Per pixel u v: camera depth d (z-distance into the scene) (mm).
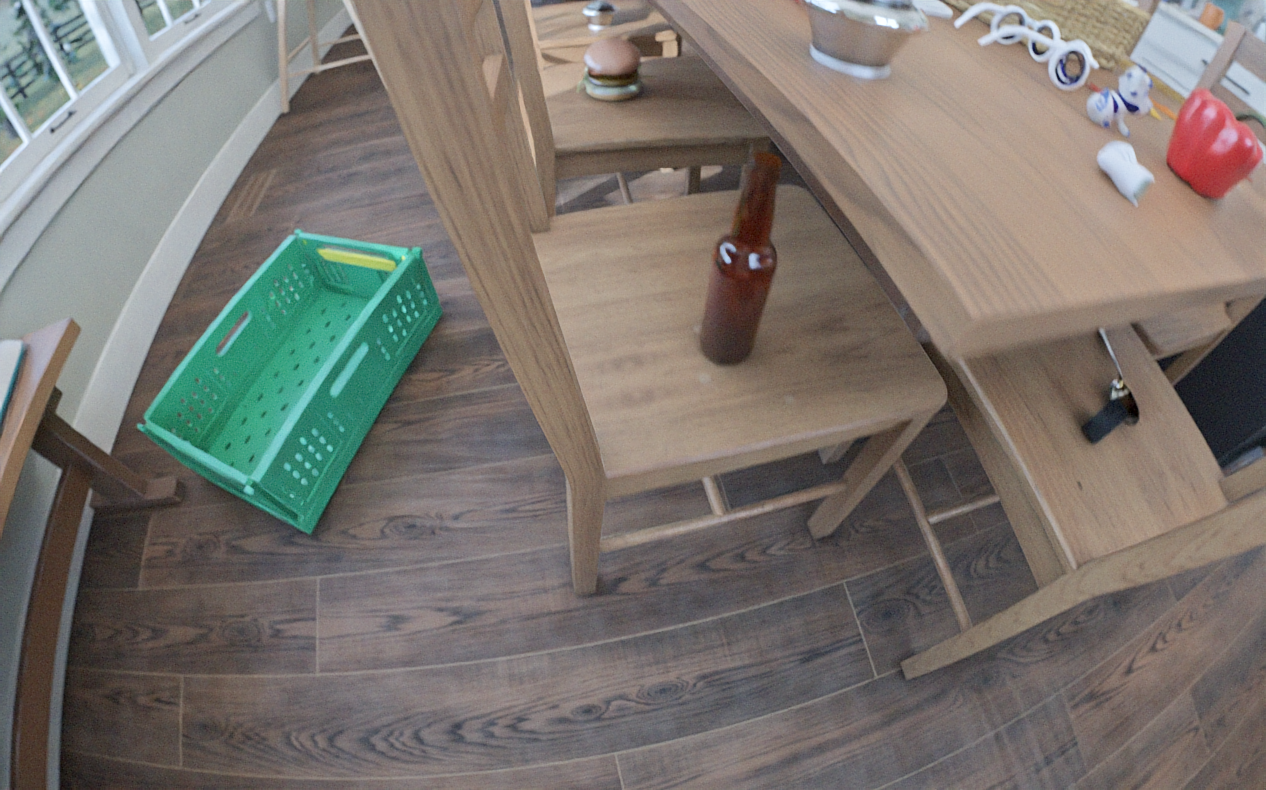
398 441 990
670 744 692
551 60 1195
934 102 302
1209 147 256
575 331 568
